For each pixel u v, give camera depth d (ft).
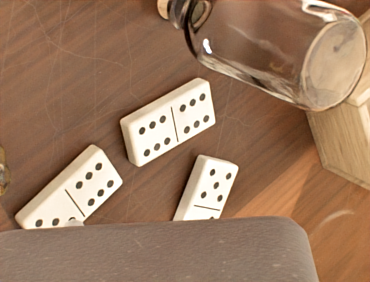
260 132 1.595
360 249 1.906
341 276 1.895
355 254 1.900
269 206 1.677
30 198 1.335
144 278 0.261
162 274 0.262
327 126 1.617
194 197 1.506
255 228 0.286
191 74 1.449
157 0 1.358
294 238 0.280
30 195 1.333
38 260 0.275
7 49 1.229
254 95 1.555
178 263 0.268
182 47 1.419
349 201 1.826
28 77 1.264
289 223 0.289
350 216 1.845
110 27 1.321
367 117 1.522
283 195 1.692
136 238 0.285
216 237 0.282
